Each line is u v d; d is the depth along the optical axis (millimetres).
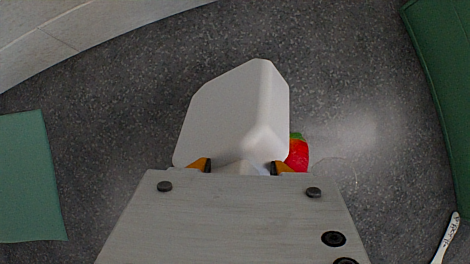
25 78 328
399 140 343
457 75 279
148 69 340
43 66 322
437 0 263
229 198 114
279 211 107
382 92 344
